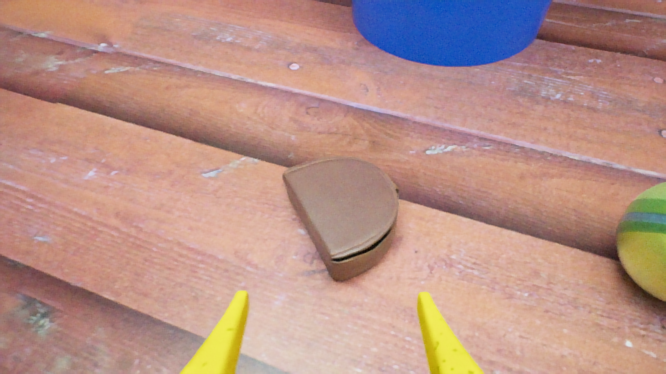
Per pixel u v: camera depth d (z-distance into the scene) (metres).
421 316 0.150
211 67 0.464
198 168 0.374
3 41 0.507
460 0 0.394
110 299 0.300
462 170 0.364
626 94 0.418
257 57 0.473
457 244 0.319
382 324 0.283
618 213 0.332
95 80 0.455
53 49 0.494
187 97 0.434
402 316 0.286
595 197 0.342
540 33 0.486
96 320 0.290
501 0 0.396
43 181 0.369
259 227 0.334
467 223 0.331
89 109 0.426
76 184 0.366
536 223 0.329
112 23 0.525
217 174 0.369
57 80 0.457
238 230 0.332
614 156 0.369
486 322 0.282
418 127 0.398
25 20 0.536
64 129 0.409
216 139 0.395
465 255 0.313
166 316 0.291
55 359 0.275
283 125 0.404
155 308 0.295
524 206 0.339
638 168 0.360
